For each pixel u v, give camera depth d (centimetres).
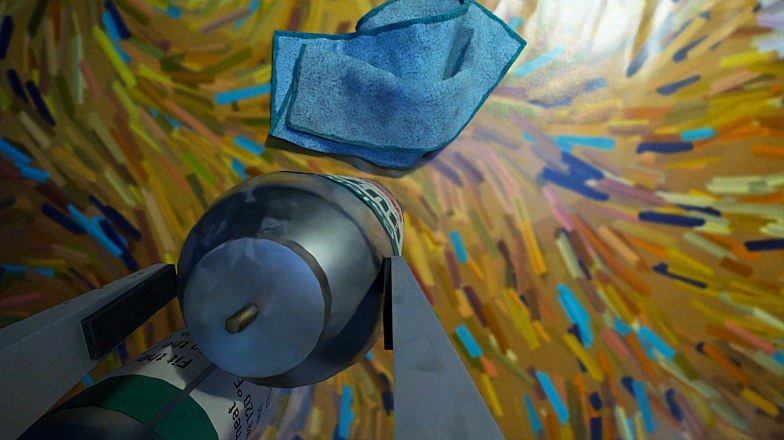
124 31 26.6
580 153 26.1
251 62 26.4
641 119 25.7
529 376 27.7
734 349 26.9
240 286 8.7
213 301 8.8
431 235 27.0
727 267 26.4
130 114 27.1
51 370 7.0
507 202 26.6
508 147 26.2
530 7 25.3
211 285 8.7
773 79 25.1
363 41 24.2
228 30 26.3
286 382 10.3
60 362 7.2
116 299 8.6
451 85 21.2
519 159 26.3
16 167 27.8
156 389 14.0
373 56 24.2
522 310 27.3
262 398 18.8
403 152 24.6
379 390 28.3
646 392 27.5
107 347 8.1
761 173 25.7
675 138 25.7
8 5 26.8
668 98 25.5
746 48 25.0
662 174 26.0
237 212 9.8
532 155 26.2
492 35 25.2
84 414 12.1
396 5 24.8
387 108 22.7
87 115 27.3
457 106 22.7
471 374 27.9
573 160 26.1
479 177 26.5
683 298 26.7
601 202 26.3
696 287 26.6
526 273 27.0
